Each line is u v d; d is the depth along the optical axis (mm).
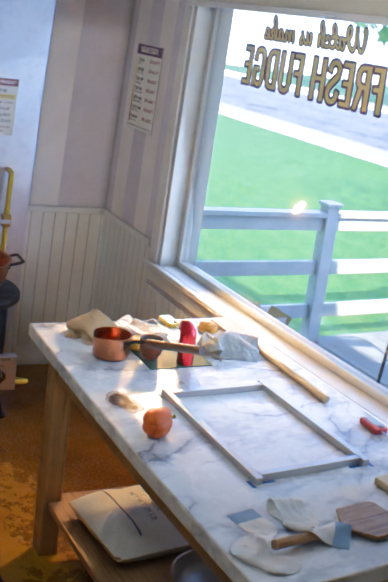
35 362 4398
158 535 2494
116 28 4426
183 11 3960
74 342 2654
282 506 1836
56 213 4372
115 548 2421
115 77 4458
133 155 4268
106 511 2554
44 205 4338
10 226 4237
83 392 2311
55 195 4363
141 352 2592
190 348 2382
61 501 2745
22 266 4307
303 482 1984
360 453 2144
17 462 3352
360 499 1934
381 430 2315
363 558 1676
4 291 3759
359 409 2479
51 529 2739
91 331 2678
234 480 1945
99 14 4367
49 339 2640
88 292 4520
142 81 4253
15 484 3176
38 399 3990
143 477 1959
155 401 2321
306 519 1803
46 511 2722
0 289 3775
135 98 4304
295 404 2407
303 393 2543
